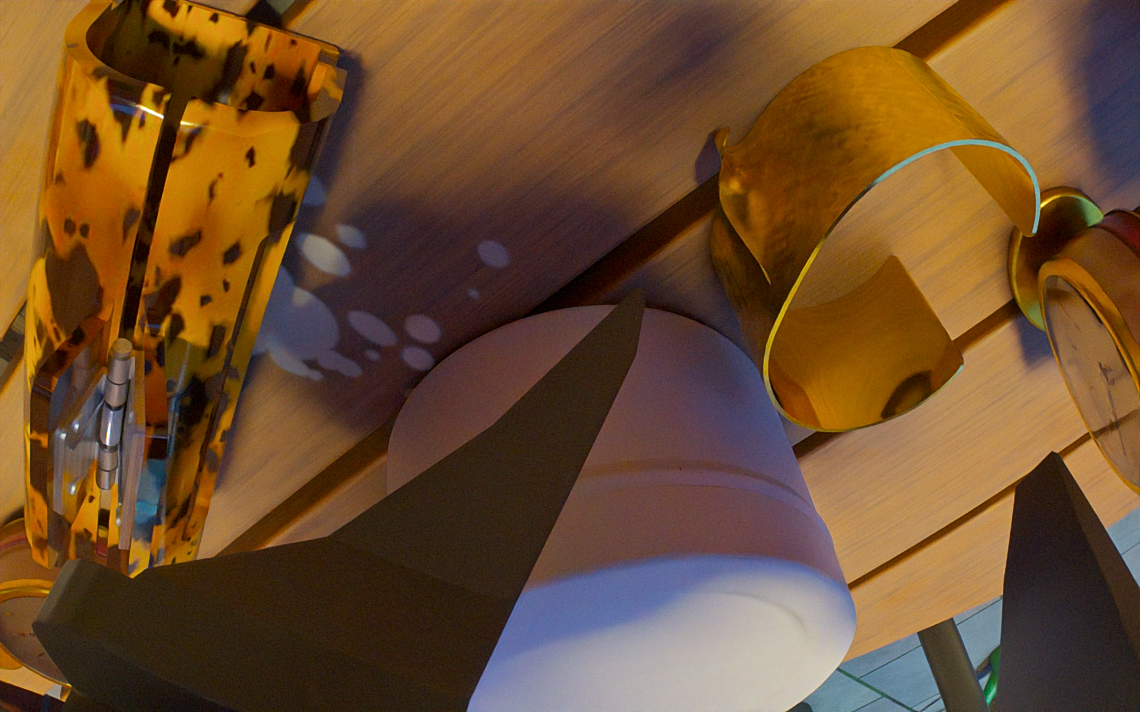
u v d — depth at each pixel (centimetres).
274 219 10.8
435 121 14.1
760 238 14.1
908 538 25.5
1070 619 10.2
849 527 24.4
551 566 12.7
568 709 16.0
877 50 14.0
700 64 14.1
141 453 9.8
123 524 11.5
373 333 16.9
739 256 15.0
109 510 19.5
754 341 14.5
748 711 17.4
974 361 20.3
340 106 13.6
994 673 218.1
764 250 14.0
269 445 18.7
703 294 17.6
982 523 25.8
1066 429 23.1
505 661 14.3
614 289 17.2
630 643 14.4
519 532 7.6
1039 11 13.8
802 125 13.7
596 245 16.4
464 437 15.4
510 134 14.5
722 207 14.4
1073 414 22.7
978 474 23.8
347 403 18.2
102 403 11.4
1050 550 11.1
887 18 13.8
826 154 13.0
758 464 14.9
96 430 11.8
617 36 13.5
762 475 14.7
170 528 14.3
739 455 14.8
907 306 16.7
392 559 6.9
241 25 12.0
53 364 9.4
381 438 19.9
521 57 13.6
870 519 24.3
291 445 18.8
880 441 21.8
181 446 12.9
